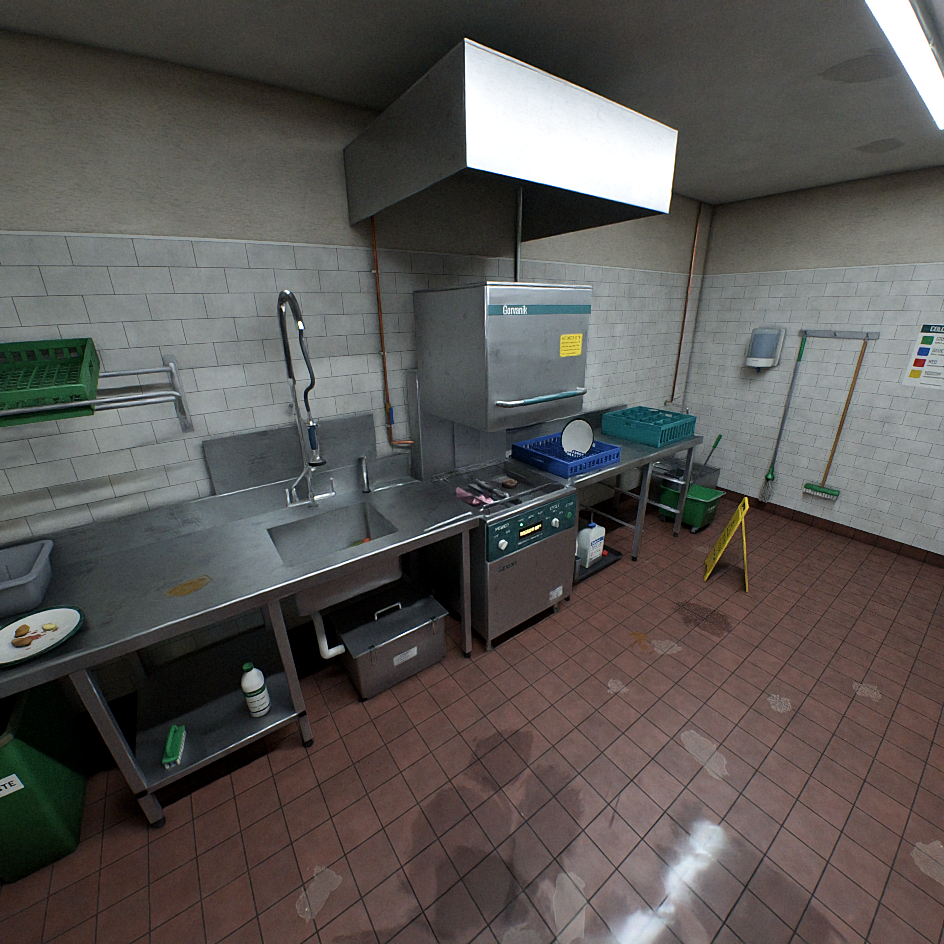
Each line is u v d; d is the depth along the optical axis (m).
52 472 1.554
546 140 1.315
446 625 2.517
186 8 1.158
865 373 3.032
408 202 2.061
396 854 1.420
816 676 2.076
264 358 1.885
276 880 1.346
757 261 3.436
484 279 2.447
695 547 3.280
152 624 1.305
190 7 1.155
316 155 1.769
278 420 2.000
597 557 3.088
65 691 1.779
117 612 1.359
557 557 2.371
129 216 1.477
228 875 1.357
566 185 1.414
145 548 1.751
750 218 3.400
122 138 1.402
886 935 1.154
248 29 1.270
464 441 2.499
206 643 2.098
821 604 2.594
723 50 1.417
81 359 1.490
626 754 1.741
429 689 2.081
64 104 1.293
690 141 2.230
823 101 1.751
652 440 2.928
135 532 1.748
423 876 1.358
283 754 1.767
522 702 1.999
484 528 1.989
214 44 1.332
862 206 2.824
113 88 1.349
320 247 1.886
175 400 1.386
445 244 2.243
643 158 1.593
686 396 4.215
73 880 1.325
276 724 1.667
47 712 1.470
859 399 3.096
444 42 1.380
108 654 1.210
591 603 2.679
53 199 1.348
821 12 1.202
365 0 1.171
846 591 2.705
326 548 2.105
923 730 1.765
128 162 1.431
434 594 2.784
